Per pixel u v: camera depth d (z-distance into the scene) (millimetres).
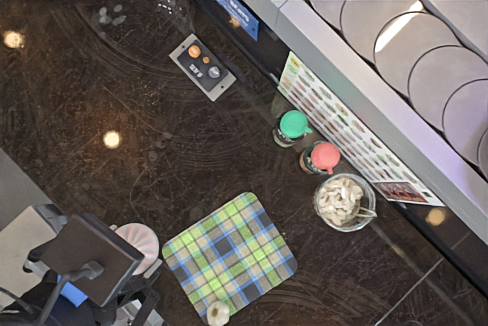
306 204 782
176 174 785
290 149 788
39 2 804
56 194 784
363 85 461
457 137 462
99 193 784
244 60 797
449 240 702
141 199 783
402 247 777
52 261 303
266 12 504
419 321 770
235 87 794
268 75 810
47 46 799
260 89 794
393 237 778
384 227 779
